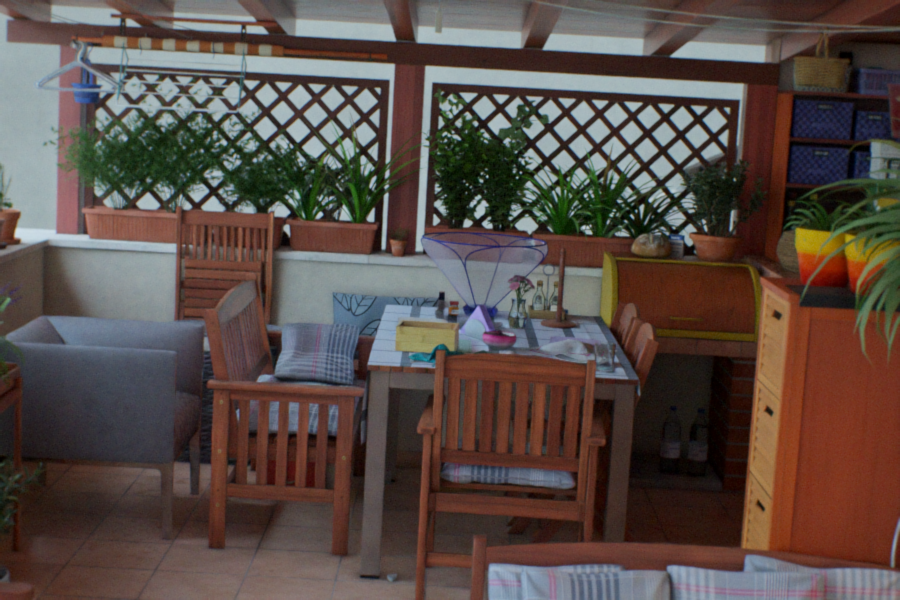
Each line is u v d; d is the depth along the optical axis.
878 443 4.149
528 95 7.572
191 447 6.494
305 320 7.495
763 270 7.136
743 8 6.692
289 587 5.399
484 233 6.944
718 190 7.096
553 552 4.084
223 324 5.856
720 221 7.123
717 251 7.182
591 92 7.569
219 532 5.779
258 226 7.382
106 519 6.088
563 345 5.891
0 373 5.333
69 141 7.572
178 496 6.476
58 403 5.777
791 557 4.086
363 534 5.523
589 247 7.472
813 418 4.140
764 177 7.579
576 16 7.238
